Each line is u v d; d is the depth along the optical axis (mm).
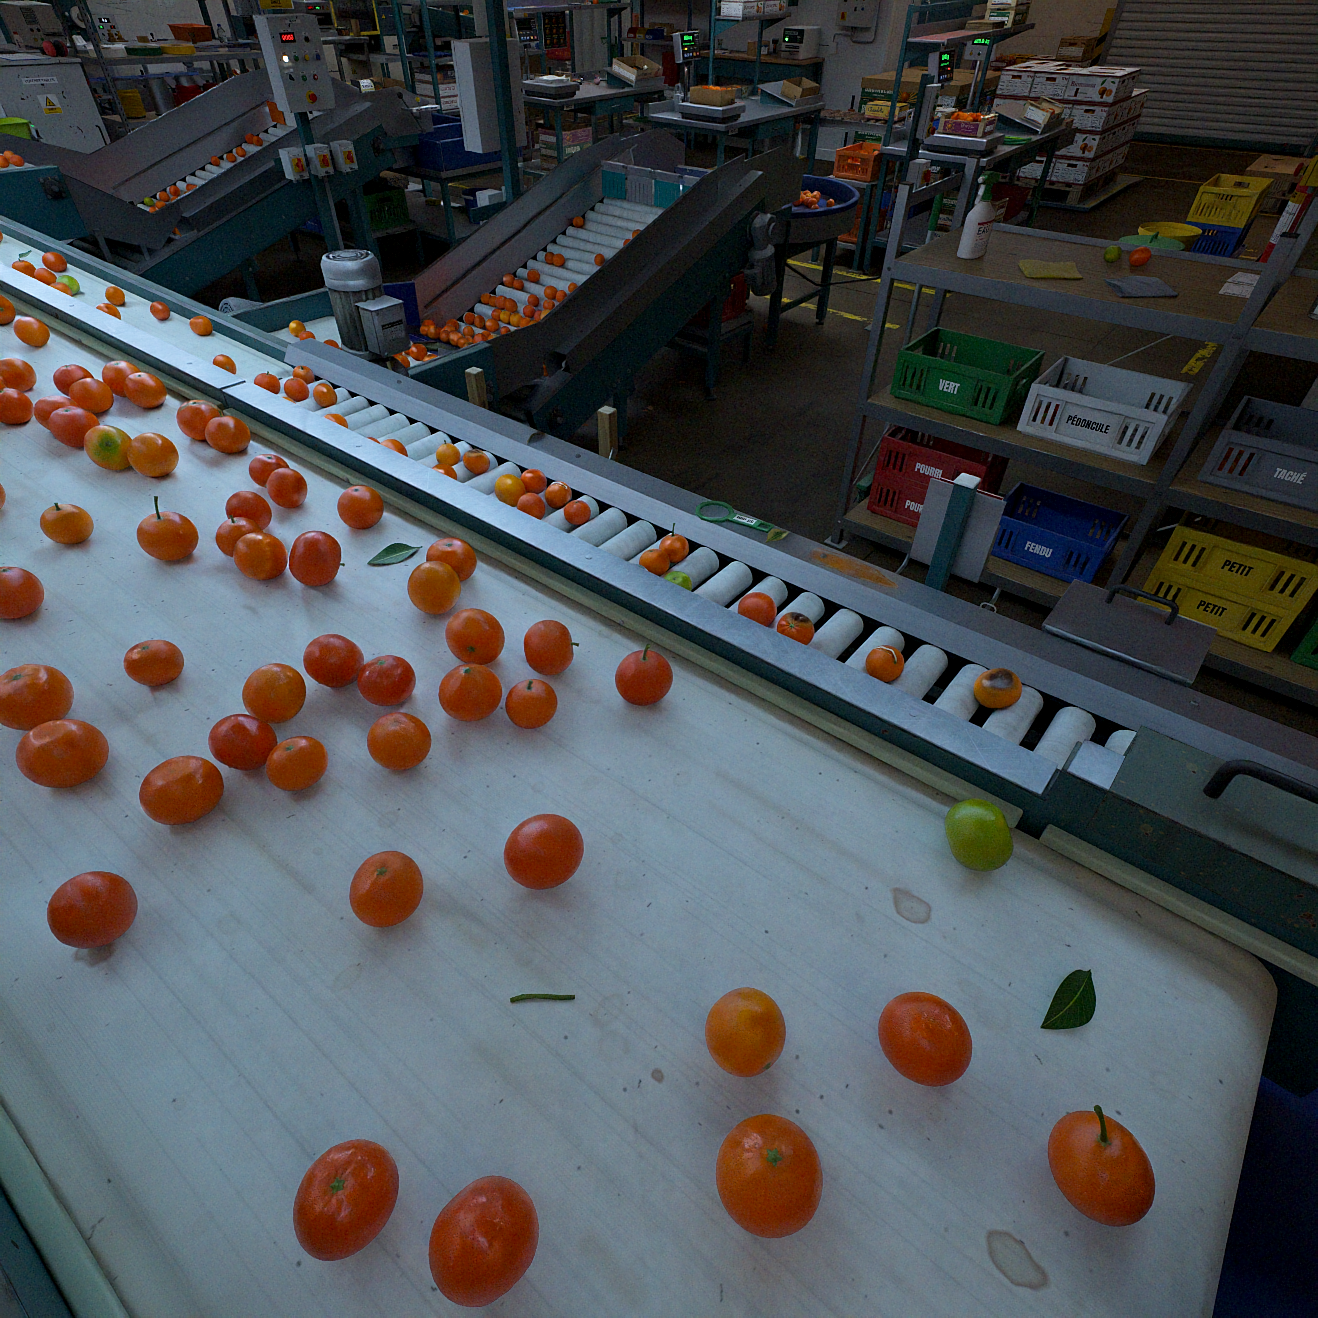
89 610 904
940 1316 448
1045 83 7186
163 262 4508
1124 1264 467
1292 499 2316
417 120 5500
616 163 4012
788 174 4132
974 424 2739
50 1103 524
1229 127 9571
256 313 3176
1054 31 10156
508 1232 425
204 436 1195
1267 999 601
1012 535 3080
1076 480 3726
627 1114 519
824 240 4839
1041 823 684
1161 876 638
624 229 3992
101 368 1406
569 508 1573
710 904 633
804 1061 545
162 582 945
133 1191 488
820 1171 464
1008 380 2617
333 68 11168
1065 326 5253
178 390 1320
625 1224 476
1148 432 2456
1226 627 2626
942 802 713
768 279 4062
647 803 708
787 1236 473
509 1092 529
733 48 9334
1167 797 614
